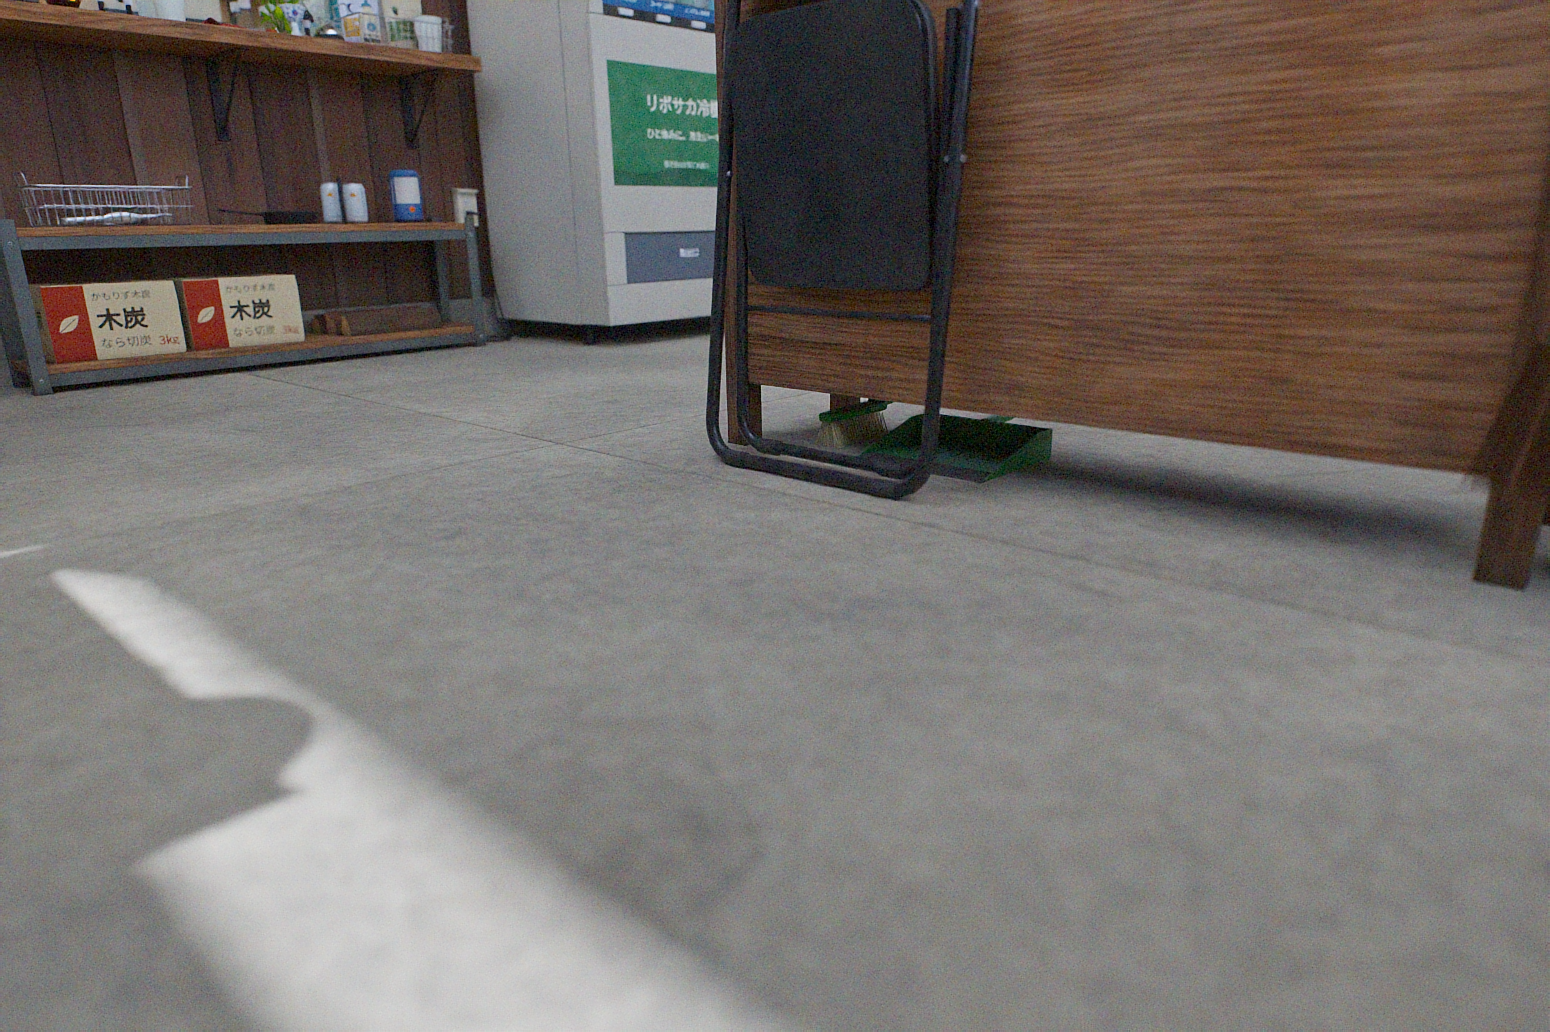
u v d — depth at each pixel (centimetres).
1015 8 124.2
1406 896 55.9
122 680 86.2
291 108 299.5
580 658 88.9
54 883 59.2
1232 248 113.1
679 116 318.1
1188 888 56.9
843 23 129.8
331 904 56.9
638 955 52.5
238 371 281.1
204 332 270.4
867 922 54.7
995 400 138.5
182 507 140.8
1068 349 129.4
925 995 49.4
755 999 49.4
